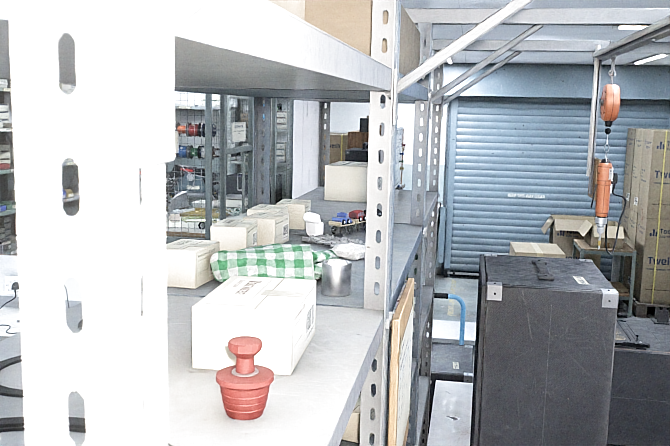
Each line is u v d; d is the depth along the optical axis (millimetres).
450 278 8321
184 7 239
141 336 256
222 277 1222
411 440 2008
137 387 254
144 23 236
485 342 1824
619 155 7929
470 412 2570
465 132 8181
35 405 251
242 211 6332
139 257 251
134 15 232
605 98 2292
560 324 1787
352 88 972
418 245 1775
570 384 1802
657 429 2286
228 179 7244
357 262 1429
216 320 818
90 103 232
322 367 844
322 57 549
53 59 232
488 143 8151
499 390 1835
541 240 8168
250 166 6359
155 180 261
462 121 8176
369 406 1119
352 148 6516
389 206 1047
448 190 8250
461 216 8293
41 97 235
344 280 1166
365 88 958
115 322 241
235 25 347
